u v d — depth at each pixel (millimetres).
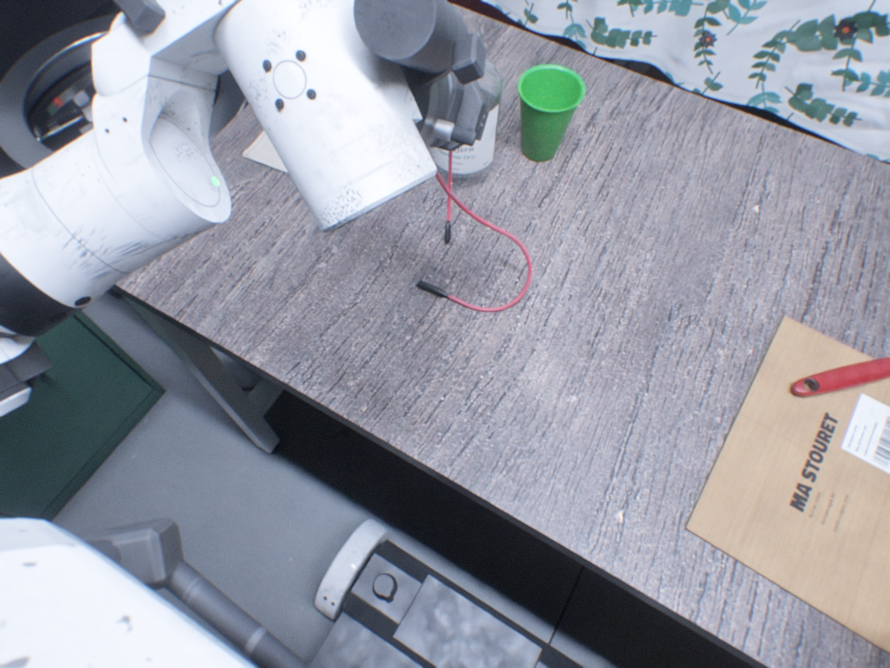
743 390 679
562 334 710
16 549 64
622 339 707
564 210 796
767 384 678
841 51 772
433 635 1089
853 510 615
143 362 1547
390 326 713
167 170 280
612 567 590
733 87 872
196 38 261
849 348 700
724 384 682
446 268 752
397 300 730
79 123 955
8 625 56
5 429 1124
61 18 1176
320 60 252
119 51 255
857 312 727
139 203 277
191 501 1385
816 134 1229
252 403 1220
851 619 569
